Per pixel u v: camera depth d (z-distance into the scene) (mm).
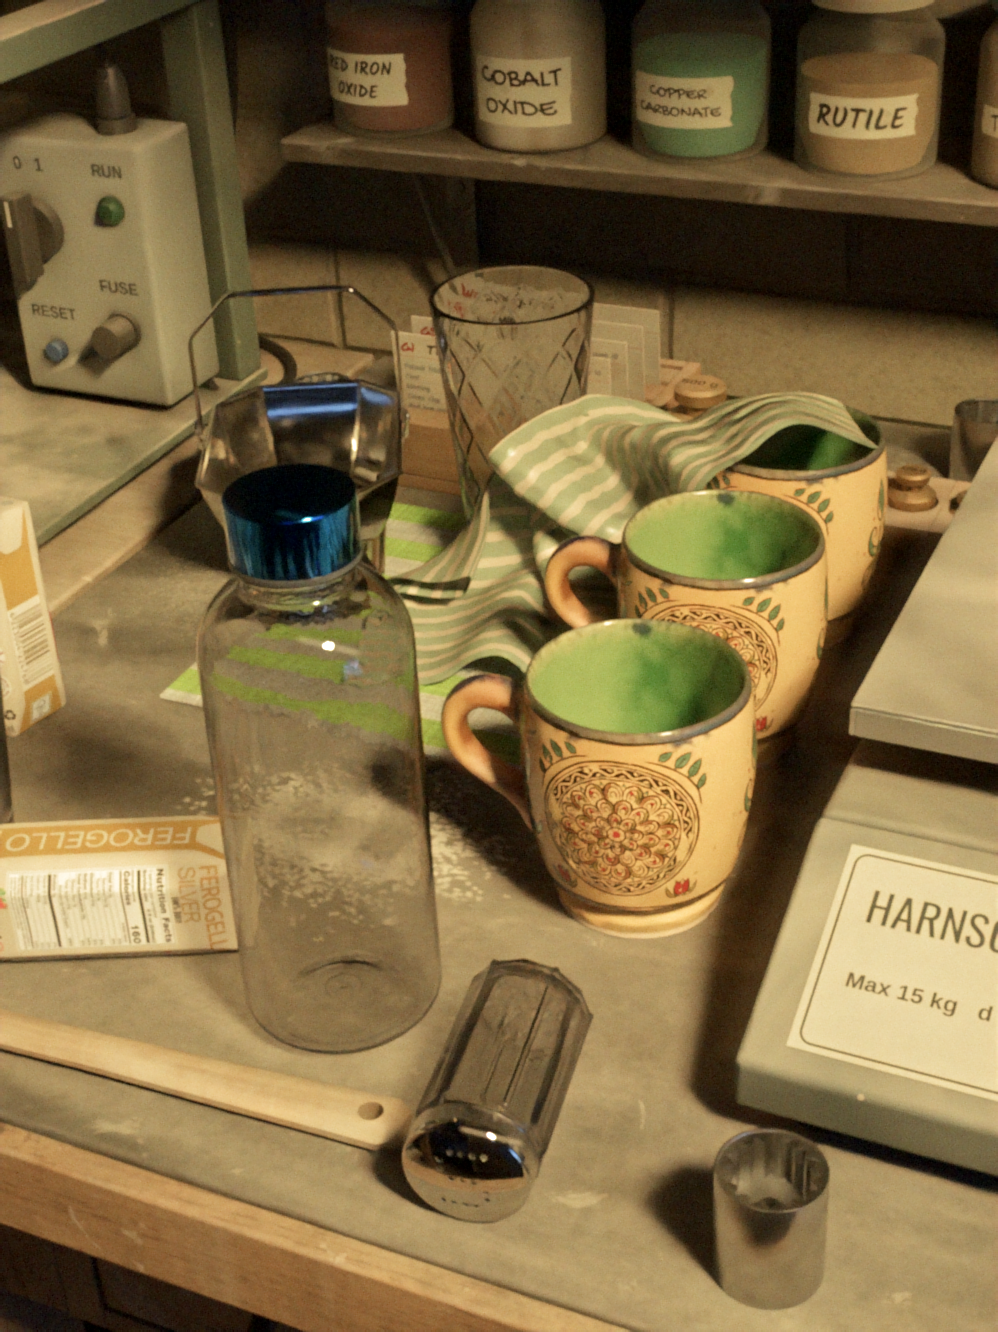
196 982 717
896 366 1097
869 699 663
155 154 1043
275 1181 630
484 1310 584
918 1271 586
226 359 1148
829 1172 566
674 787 677
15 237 1057
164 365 1090
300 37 1153
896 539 959
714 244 1107
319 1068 674
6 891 705
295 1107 646
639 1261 594
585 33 997
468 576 925
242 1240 617
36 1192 654
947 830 656
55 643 875
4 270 1339
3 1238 777
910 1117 599
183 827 721
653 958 717
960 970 622
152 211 1050
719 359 1142
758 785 809
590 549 806
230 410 1012
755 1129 582
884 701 662
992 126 922
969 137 1016
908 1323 570
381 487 923
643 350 1040
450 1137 591
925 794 675
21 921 711
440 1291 590
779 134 1034
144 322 1080
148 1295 752
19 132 1062
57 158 1049
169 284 1078
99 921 712
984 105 924
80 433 1098
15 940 716
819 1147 631
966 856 646
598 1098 655
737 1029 681
